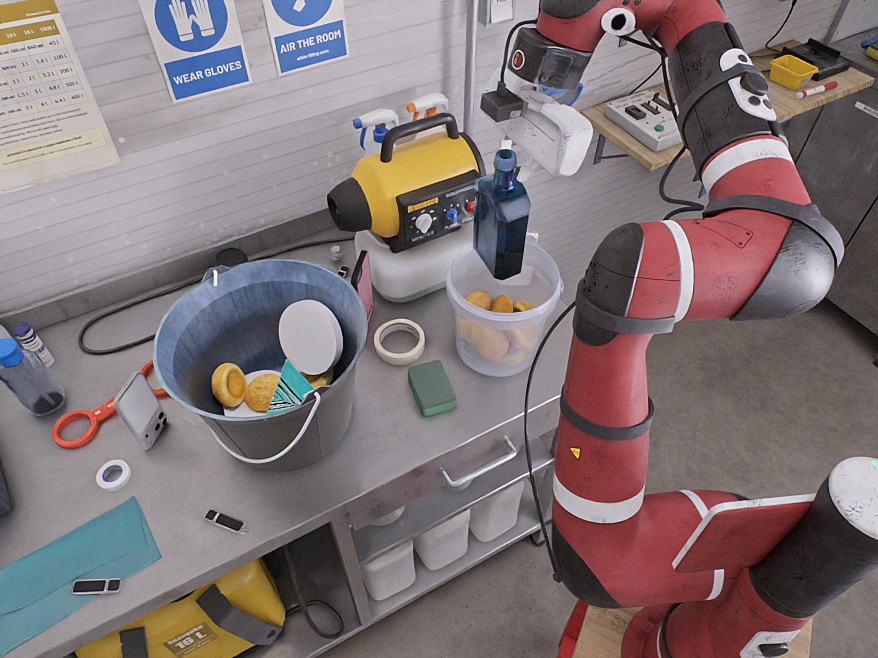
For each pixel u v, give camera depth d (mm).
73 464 1103
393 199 1150
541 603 1780
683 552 707
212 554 995
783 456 2069
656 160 1546
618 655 1047
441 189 1159
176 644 1304
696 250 604
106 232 1275
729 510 623
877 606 1762
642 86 1760
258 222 1436
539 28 820
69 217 1218
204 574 981
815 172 2200
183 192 1299
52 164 1137
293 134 1333
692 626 881
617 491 718
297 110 1301
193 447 1121
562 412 722
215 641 1386
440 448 1111
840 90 1744
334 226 1510
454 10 1325
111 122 1141
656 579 778
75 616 938
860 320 2257
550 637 1721
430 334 1284
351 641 1723
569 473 735
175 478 1082
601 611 1092
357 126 1305
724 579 783
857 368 2297
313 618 1602
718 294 610
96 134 1139
